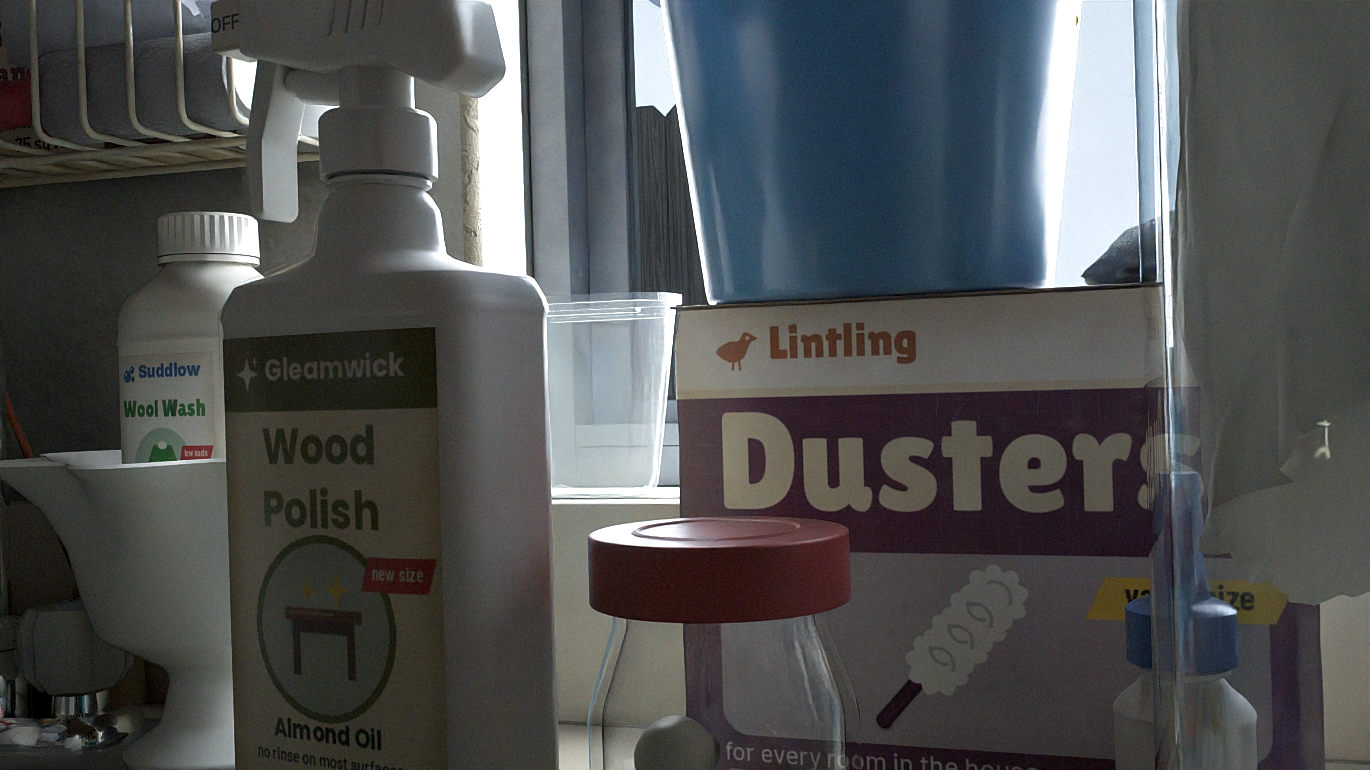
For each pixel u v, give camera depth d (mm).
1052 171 417
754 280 414
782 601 315
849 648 421
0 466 502
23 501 707
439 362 322
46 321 708
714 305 435
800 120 395
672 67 448
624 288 718
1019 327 402
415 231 349
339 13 351
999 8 390
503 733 331
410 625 324
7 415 660
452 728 322
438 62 335
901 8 383
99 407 699
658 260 3208
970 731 408
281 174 380
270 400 345
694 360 439
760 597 313
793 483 427
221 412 526
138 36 564
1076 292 397
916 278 393
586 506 597
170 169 621
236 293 356
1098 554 395
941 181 391
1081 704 397
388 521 326
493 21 351
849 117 389
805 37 390
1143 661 318
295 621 342
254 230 562
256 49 366
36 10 577
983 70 390
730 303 441
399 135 347
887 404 416
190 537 501
